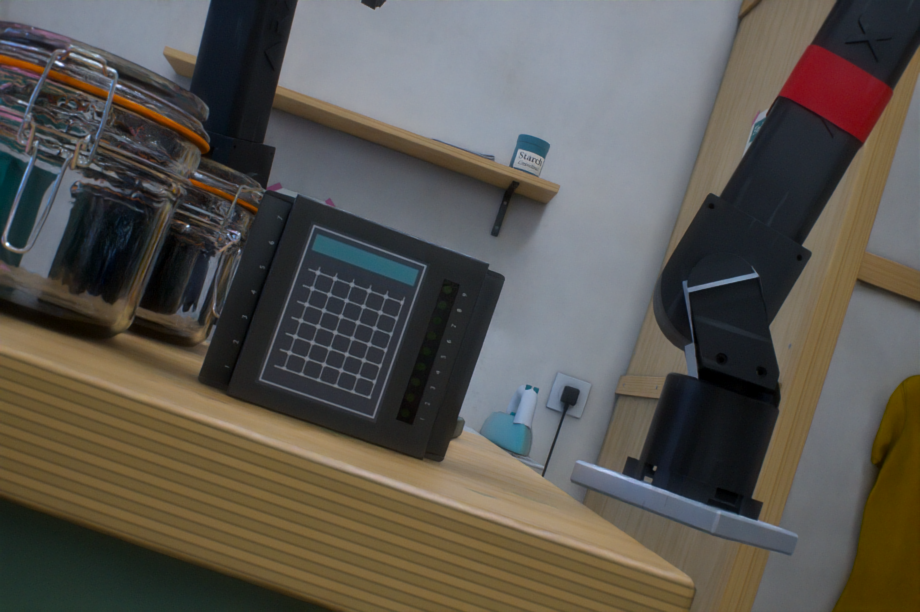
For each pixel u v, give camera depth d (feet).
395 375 1.320
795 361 5.428
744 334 1.930
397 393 1.320
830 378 9.250
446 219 9.091
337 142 9.061
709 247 1.982
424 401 1.326
